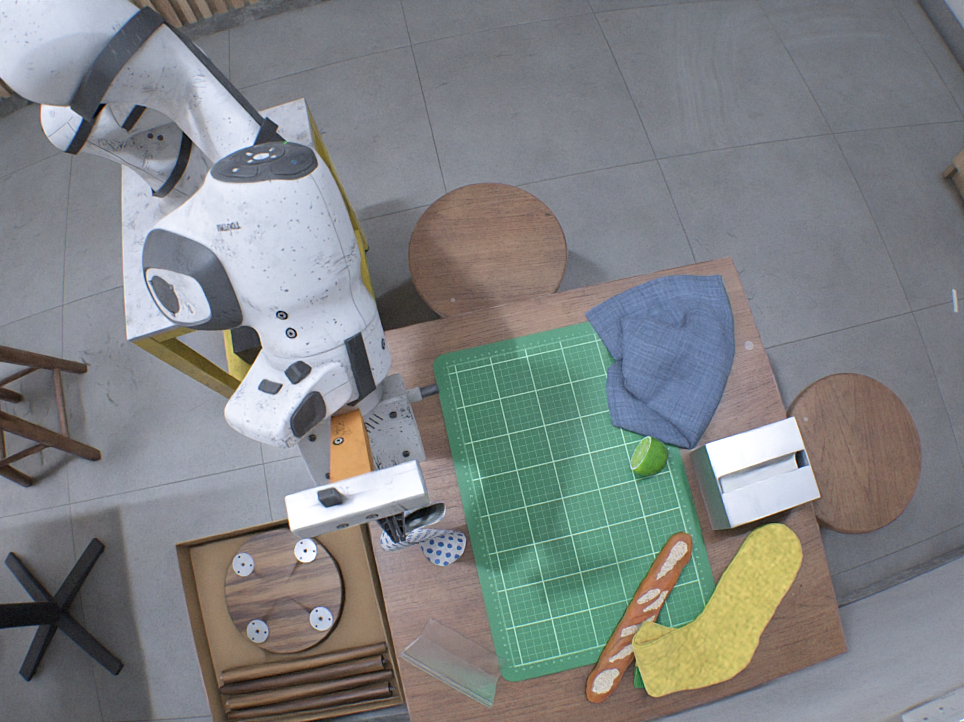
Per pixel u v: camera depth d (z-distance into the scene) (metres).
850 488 1.051
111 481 1.569
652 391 0.860
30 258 1.771
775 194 1.708
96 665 1.436
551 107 1.810
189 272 0.408
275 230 0.380
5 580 1.502
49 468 1.585
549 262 1.189
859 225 1.674
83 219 1.795
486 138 1.789
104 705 1.407
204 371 1.251
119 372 1.650
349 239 0.421
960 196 1.690
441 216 1.224
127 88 0.444
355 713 1.396
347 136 1.814
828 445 1.074
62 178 1.847
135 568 1.505
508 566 0.826
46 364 1.480
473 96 1.832
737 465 0.775
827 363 1.571
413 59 1.884
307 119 1.117
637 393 0.860
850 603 1.315
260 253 0.387
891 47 1.858
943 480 1.470
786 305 1.618
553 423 0.874
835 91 1.805
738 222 1.688
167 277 0.422
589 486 0.849
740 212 1.696
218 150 0.505
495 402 0.885
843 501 1.046
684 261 1.662
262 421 0.419
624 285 0.925
